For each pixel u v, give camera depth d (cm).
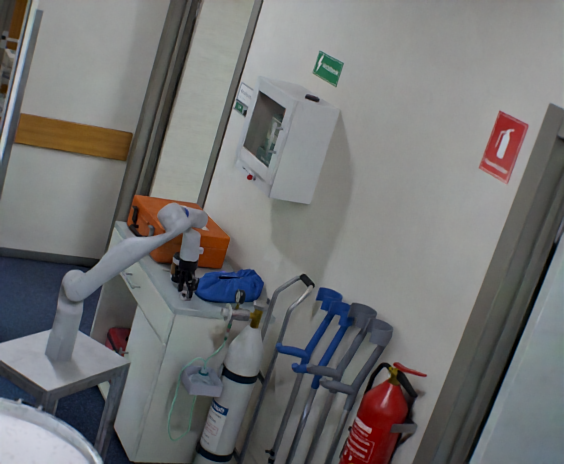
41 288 560.9
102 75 570.0
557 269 288.1
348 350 340.8
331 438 357.6
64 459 256.2
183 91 577.1
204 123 590.1
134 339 418.7
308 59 410.9
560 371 305.4
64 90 564.3
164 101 578.4
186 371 381.7
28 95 556.9
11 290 546.1
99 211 602.3
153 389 397.0
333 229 375.7
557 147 275.6
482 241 298.1
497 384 319.1
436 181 322.5
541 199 280.6
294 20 426.8
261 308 370.9
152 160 591.2
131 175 589.5
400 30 352.5
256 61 455.1
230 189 461.7
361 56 373.9
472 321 295.5
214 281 405.4
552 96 278.7
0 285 547.8
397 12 355.7
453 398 298.4
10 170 569.5
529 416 307.7
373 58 366.2
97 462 255.4
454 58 322.1
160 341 393.0
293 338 391.7
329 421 360.4
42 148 572.3
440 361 308.3
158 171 590.5
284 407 390.8
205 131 592.3
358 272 356.6
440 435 301.5
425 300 319.4
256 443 407.3
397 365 311.1
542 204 281.5
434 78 330.6
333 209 377.6
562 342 300.6
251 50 461.5
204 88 581.5
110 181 597.6
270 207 423.7
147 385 399.1
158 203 453.5
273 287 412.0
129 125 588.7
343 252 367.3
